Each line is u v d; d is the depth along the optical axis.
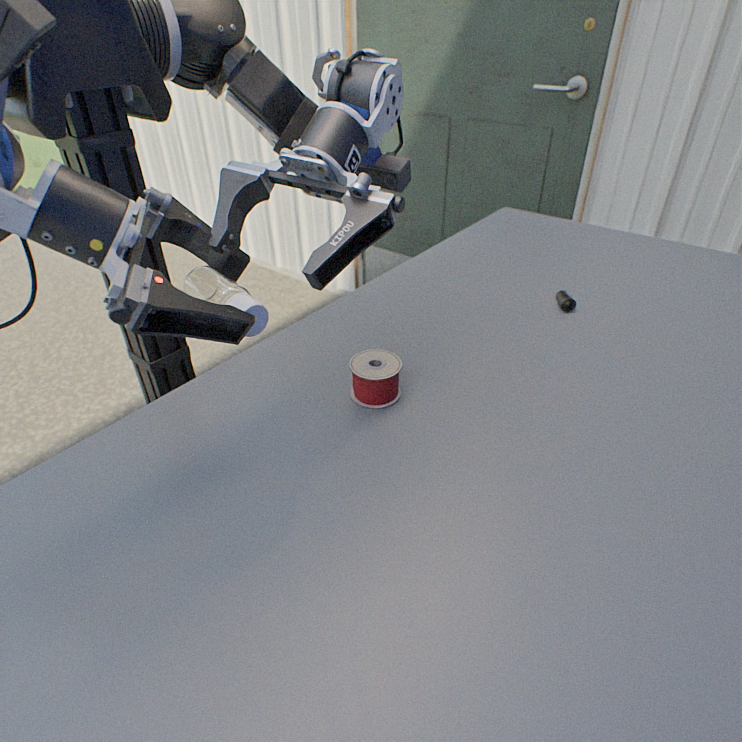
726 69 1.334
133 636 0.395
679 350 0.711
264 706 0.354
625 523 0.475
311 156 0.435
